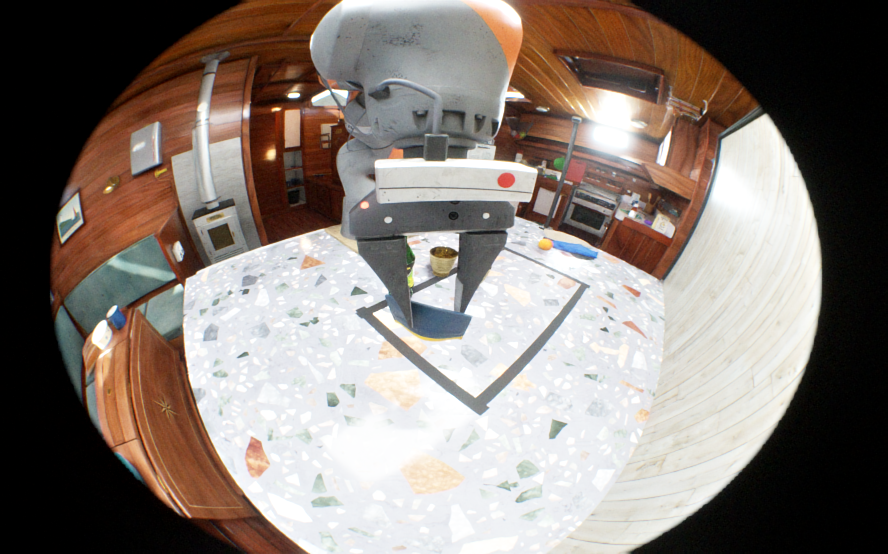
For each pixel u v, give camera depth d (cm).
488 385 40.8
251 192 115.7
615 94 84.7
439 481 23.2
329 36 5.4
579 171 242.7
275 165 254.4
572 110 163.5
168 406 31.0
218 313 47.0
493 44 7.2
